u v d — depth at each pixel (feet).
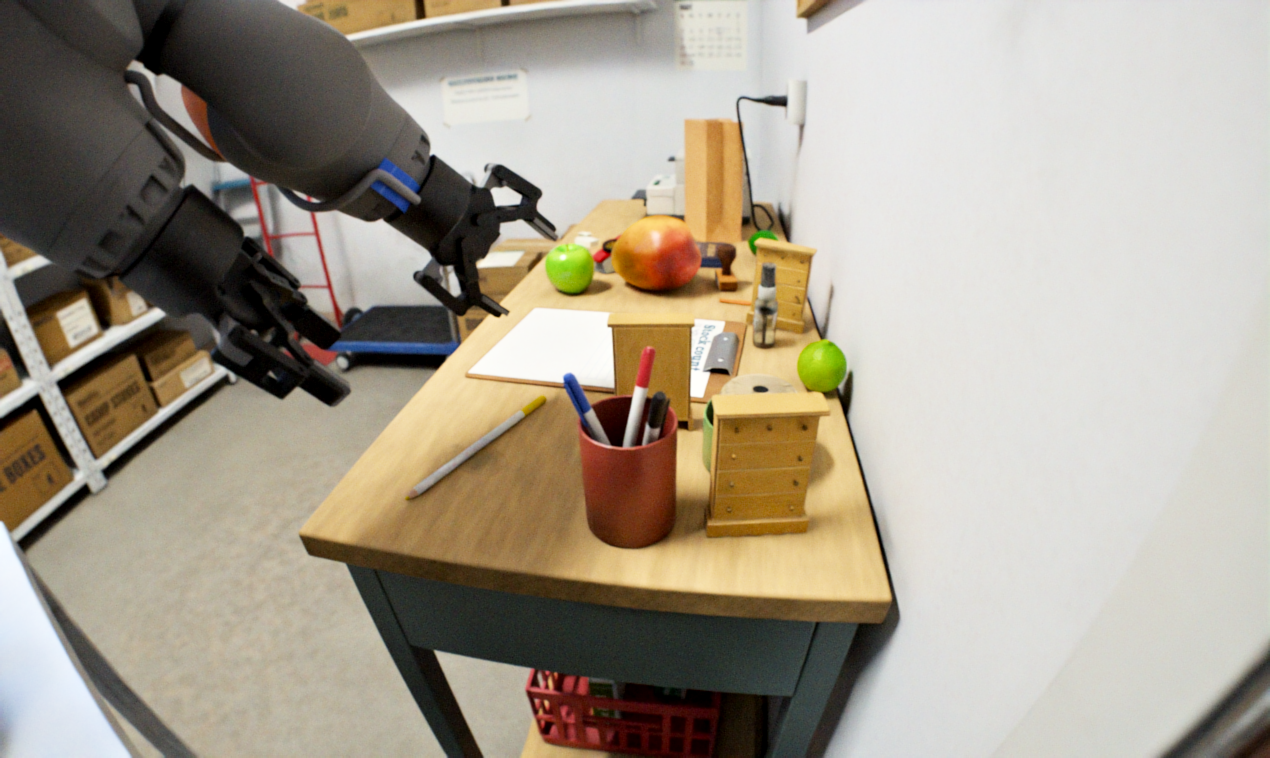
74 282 6.502
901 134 1.395
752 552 1.373
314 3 6.599
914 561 1.214
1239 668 0.295
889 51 1.441
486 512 1.543
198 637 4.178
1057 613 0.625
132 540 5.205
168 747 2.255
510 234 8.883
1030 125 0.730
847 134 2.067
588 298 2.939
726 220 3.724
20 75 0.537
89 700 1.040
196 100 1.050
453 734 2.102
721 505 1.388
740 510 1.396
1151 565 0.417
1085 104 0.579
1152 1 0.415
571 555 1.395
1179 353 0.442
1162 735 0.360
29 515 4.956
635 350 1.721
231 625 4.330
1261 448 0.299
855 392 1.935
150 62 0.851
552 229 1.882
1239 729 0.283
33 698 1.007
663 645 1.514
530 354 2.362
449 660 4.156
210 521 5.542
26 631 1.187
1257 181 0.324
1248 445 0.313
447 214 1.534
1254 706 0.274
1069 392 0.654
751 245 3.367
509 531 1.475
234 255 0.987
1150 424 0.486
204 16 0.846
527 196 1.785
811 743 2.002
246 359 0.985
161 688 3.676
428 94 7.916
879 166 1.632
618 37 7.131
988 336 0.916
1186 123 0.404
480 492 1.619
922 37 1.165
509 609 1.548
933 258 1.196
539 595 1.387
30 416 5.007
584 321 2.641
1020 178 0.779
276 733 3.481
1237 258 0.358
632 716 3.116
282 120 1.024
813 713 1.594
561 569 1.354
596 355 2.327
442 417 1.984
